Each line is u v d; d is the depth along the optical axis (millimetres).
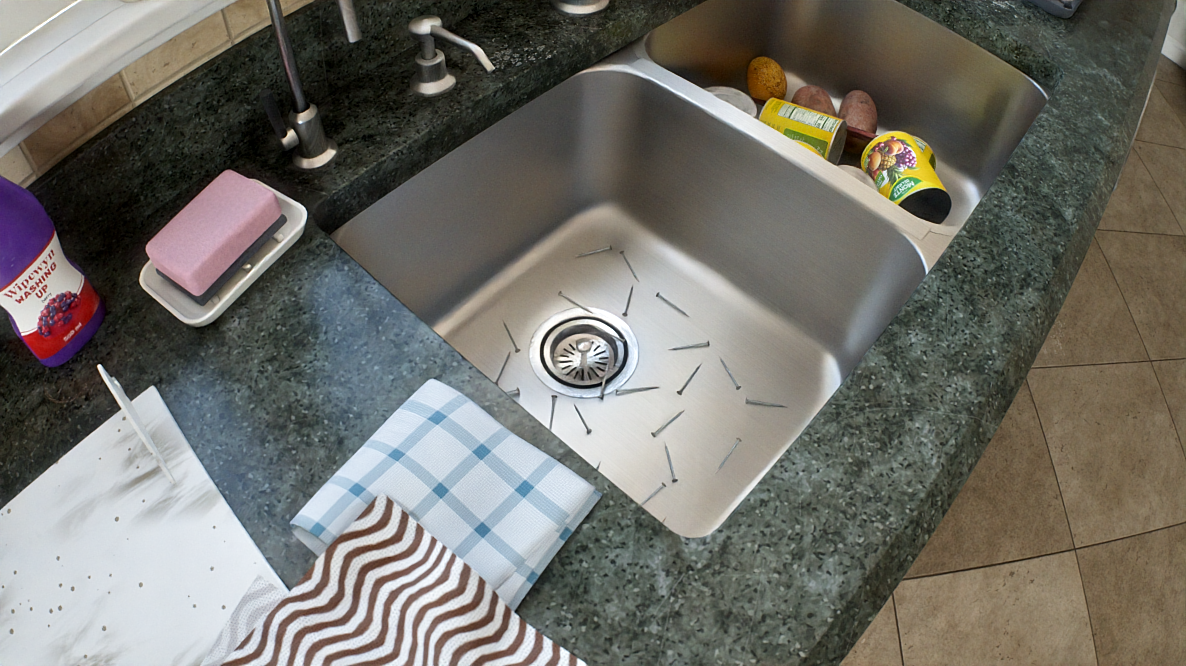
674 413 790
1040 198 638
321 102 685
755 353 833
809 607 429
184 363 516
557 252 906
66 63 433
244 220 535
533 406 792
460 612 402
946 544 1374
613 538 455
